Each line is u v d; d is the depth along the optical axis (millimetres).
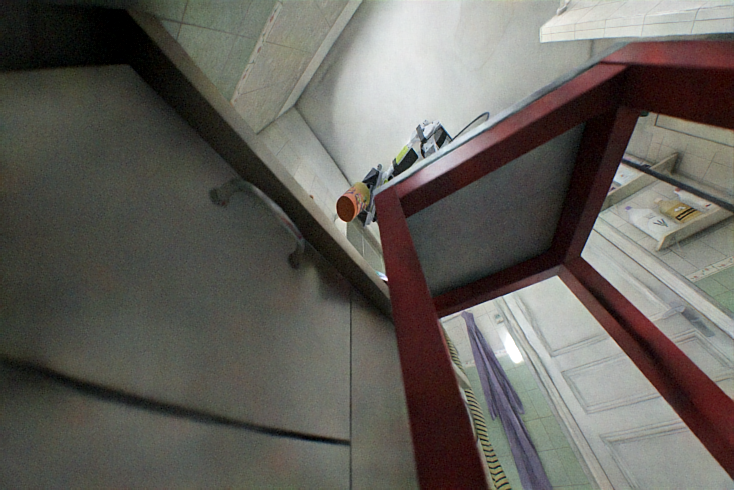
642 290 1131
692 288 965
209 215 174
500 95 1651
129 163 133
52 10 110
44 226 88
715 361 829
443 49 1470
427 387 115
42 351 75
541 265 362
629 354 251
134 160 137
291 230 212
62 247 91
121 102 143
